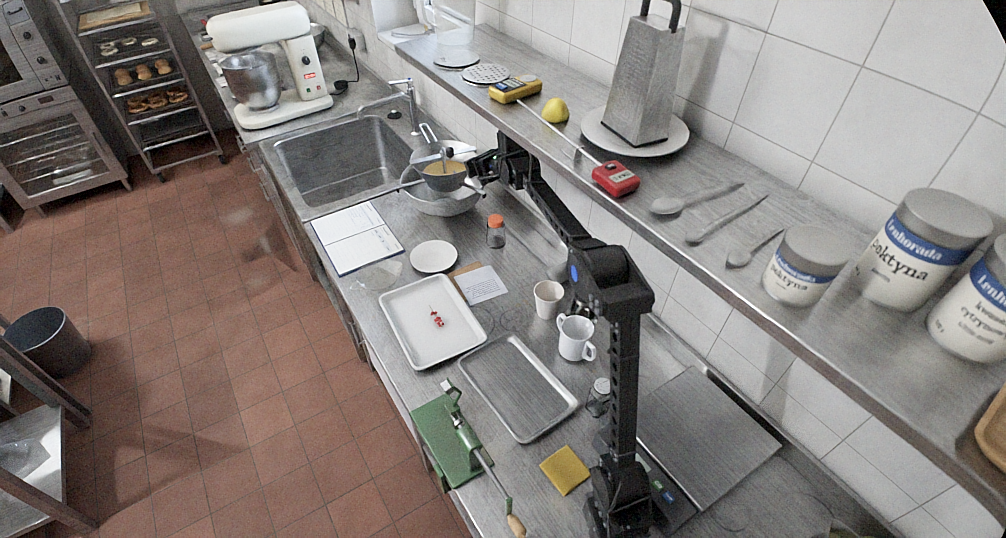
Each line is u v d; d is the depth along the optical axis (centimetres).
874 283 58.3
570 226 82.7
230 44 185.4
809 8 64.6
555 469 99.8
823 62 65.9
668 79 77.2
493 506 95.9
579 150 81.6
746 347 99.9
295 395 217.0
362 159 225.2
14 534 156.6
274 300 258.2
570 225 83.0
